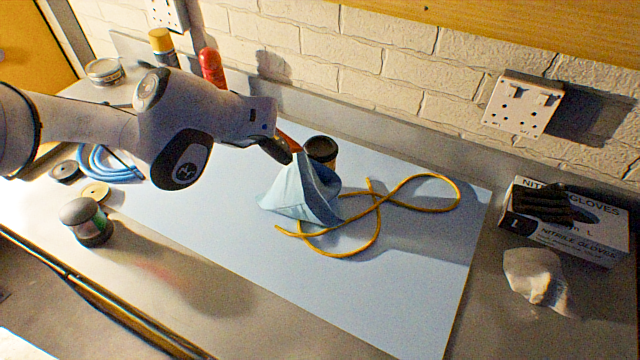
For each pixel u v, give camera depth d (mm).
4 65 1431
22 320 1652
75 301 1710
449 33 789
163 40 1103
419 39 829
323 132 1116
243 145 634
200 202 936
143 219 902
